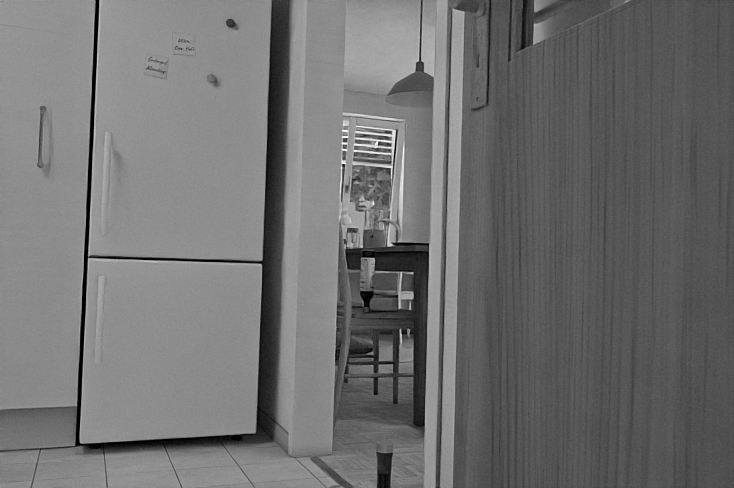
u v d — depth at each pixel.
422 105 4.135
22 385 2.354
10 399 2.340
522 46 1.030
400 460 2.413
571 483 0.859
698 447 0.694
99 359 2.319
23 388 2.355
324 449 2.445
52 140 2.407
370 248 3.327
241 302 2.554
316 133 2.466
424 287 2.947
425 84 3.795
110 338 2.390
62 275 2.407
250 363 2.560
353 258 3.750
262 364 2.900
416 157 7.327
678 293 0.724
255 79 2.595
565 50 0.905
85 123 2.447
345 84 6.854
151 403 2.432
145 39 2.457
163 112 2.473
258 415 2.875
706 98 0.704
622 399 0.789
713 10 0.701
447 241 1.456
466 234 1.105
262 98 2.603
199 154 2.514
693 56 0.720
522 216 0.973
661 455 0.736
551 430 0.898
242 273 2.558
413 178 7.308
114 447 2.475
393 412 3.225
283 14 2.823
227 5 2.565
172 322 2.464
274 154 2.864
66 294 2.410
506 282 1.001
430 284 1.493
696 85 0.715
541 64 0.949
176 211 2.480
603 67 0.840
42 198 2.391
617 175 0.811
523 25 1.030
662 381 0.738
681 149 0.729
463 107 1.130
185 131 2.498
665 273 0.741
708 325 0.690
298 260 2.431
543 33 1.175
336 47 2.501
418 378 2.934
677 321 0.724
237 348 2.544
